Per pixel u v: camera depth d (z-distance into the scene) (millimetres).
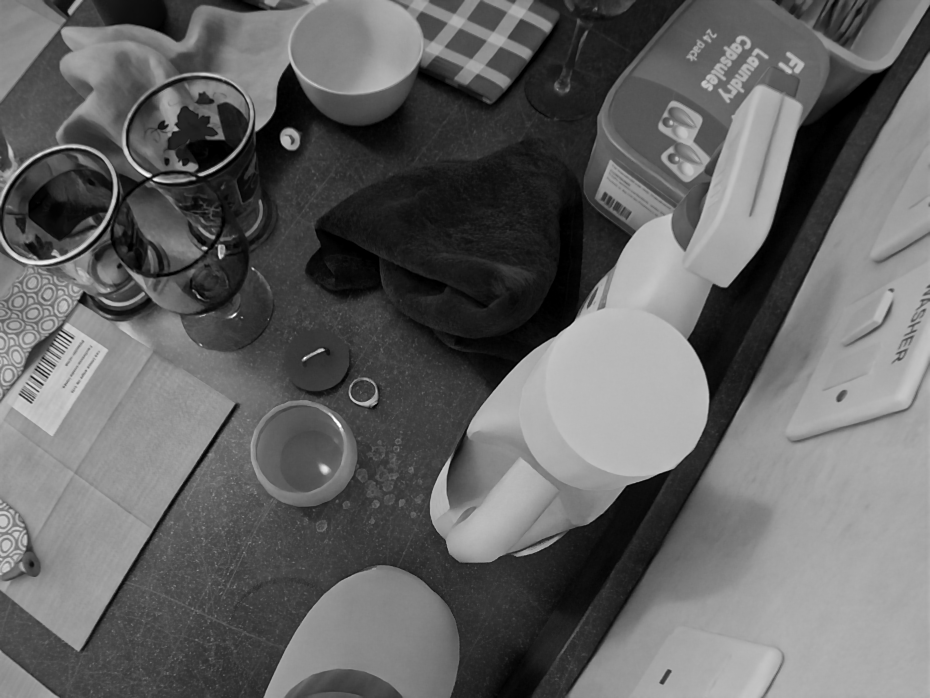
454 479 347
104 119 400
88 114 398
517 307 394
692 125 374
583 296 467
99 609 454
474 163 429
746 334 397
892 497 197
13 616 459
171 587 459
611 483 215
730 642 236
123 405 459
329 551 460
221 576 460
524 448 272
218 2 477
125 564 455
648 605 359
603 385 199
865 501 212
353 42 446
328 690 207
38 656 458
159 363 460
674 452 198
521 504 253
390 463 462
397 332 466
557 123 472
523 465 254
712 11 377
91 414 459
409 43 427
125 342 461
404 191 433
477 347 442
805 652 200
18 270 463
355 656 259
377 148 471
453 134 472
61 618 454
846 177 400
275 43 447
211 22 448
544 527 327
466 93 473
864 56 431
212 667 458
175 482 457
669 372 199
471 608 459
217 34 458
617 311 200
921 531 174
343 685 216
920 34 404
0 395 458
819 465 260
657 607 345
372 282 456
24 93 474
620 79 373
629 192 413
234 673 457
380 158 471
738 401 394
